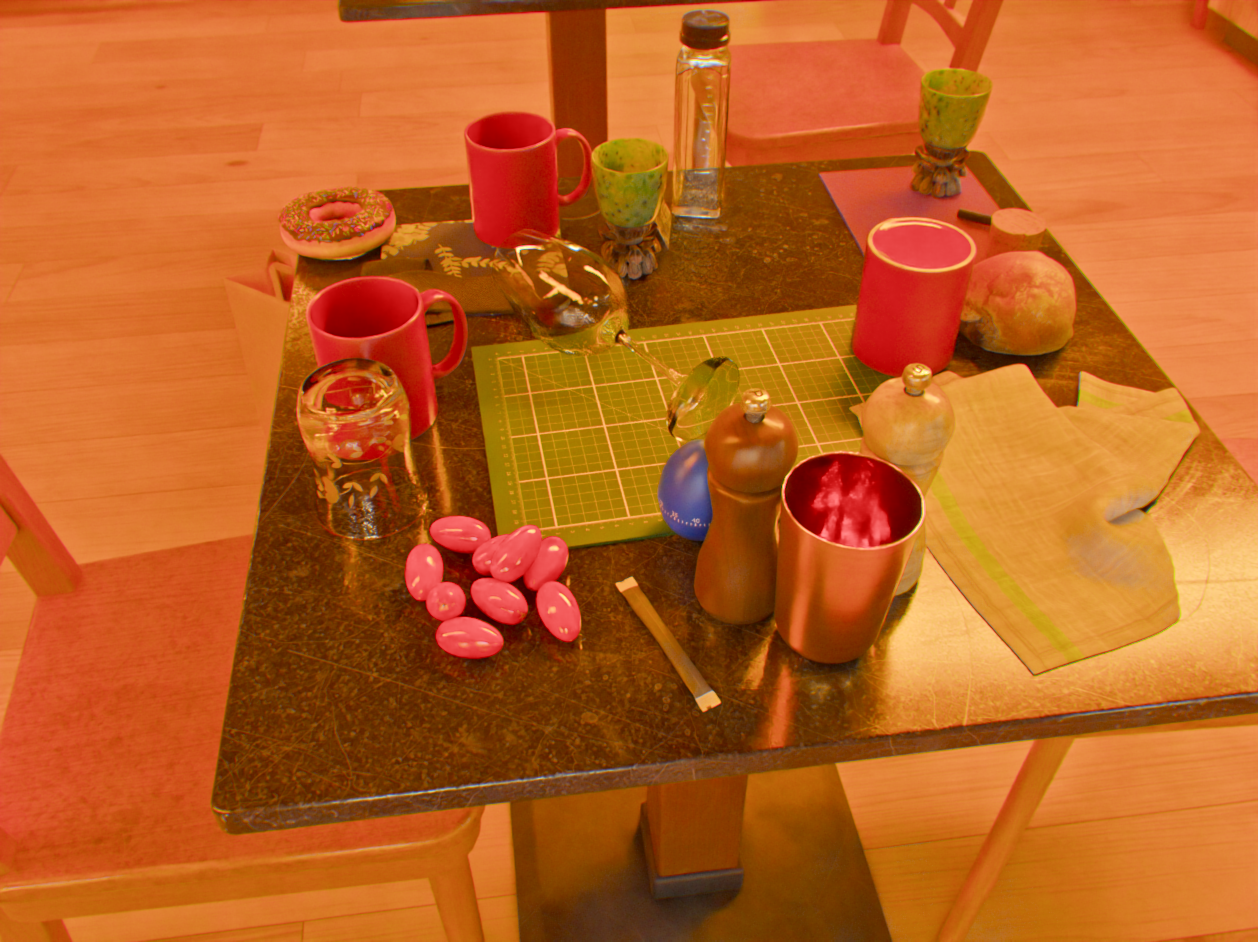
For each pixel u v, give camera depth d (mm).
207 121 2976
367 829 924
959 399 840
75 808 939
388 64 3254
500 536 728
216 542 1171
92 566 1146
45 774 964
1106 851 1402
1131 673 672
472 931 1053
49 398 2093
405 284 815
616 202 941
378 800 613
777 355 908
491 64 3251
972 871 1245
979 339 911
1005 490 783
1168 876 1377
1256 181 2704
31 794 949
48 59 3292
